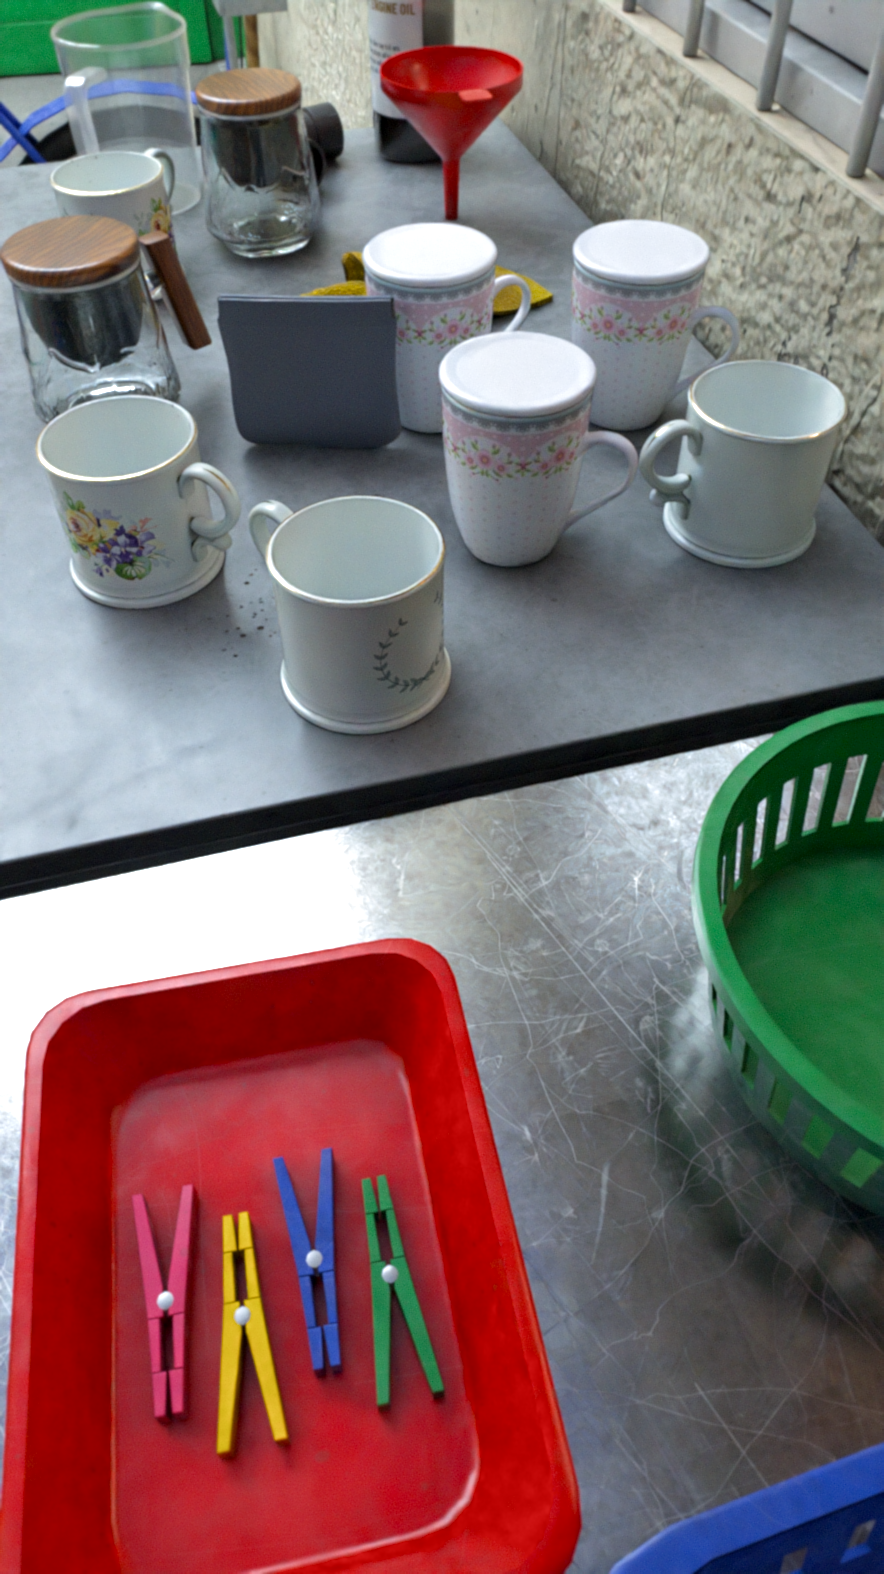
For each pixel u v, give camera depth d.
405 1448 0.352
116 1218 0.402
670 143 0.852
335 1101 0.431
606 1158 0.418
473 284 0.674
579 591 0.642
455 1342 0.372
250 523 0.579
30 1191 0.373
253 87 0.872
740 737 0.597
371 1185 0.399
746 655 0.604
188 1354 0.371
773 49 0.712
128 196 0.833
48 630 0.626
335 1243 0.395
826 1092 0.350
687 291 0.677
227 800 0.540
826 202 0.677
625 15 0.893
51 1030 0.413
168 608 0.638
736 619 0.624
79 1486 0.336
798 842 0.498
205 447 0.750
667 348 0.701
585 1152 0.420
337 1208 0.403
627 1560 0.230
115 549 0.610
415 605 0.522
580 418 0.585
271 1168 0.414
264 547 0.587
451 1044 0.408
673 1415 0.361
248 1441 0.354
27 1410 0.329
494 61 0.942
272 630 0.623
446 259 0.682
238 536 0.683
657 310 0.677
